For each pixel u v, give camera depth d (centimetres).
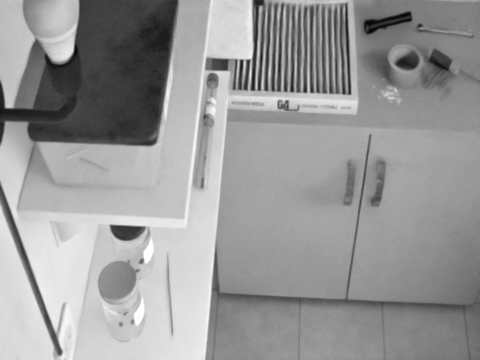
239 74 201.0
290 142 199.4
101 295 122.4
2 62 92.4
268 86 196.2
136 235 128.9
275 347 249.6
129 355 128.9
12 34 95.5
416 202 212.6
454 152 197.4
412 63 203.6
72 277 127.5
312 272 239.9
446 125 192.2
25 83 101.1
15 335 100.0
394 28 213.2
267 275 242.9
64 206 98.9
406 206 214.1
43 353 112.4
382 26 211.5
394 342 249.5
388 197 211.9
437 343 248.9
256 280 245.3
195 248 141.0
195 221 144.5
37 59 105.7
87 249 137.1
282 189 212.8
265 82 200.3
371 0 220.3
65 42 75.7
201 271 138.2
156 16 103.9
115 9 105.0
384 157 200.7
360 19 215.6
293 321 254.9
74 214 98.4
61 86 79.8
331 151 200.6
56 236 116.3
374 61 205.8
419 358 246.0
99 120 93.2
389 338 250.4
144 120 93.0
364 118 194.1
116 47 100.6
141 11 104.6
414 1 219.8
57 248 118.3
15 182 98.5
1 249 94.1
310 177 208.4
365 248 229.2
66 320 121.4
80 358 128.8
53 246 116.2
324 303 258.6
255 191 214.3
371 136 195.6
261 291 249.6
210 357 248.1
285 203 217.0
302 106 194.2
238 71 200.1
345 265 236.1
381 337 250.7
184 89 110.5
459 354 246.3
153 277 137.7
